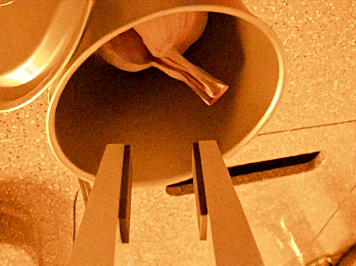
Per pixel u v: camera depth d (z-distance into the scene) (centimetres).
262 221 52.3
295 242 61.1
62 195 36.4
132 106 25.2
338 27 32.3
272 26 30.2
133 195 39.7
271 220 53.0
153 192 40.4
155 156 23.1
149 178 22.2
